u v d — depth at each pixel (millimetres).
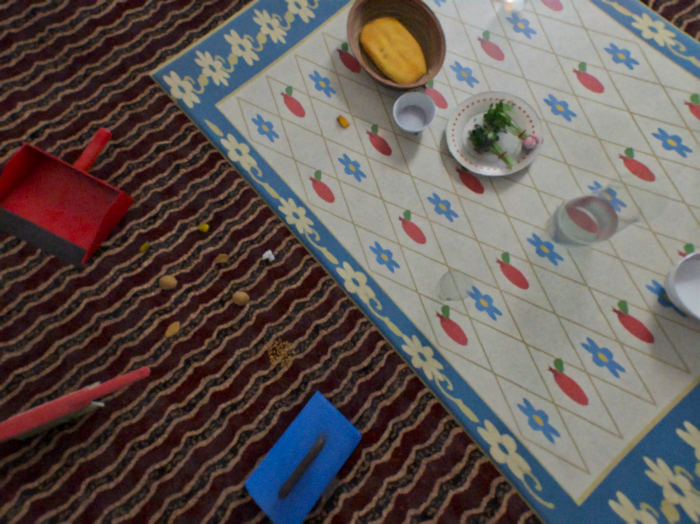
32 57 1072
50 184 986
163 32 1095
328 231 959
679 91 1038
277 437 848
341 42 1089
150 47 1084
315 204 976
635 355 887
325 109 1041
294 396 867
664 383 875
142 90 1054
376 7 1077
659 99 1035
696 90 1038
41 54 1074
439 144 1015
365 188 987
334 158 1007
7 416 868
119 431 856
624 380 875
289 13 1110
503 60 1070
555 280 927
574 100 1039
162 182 992
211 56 1078
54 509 827
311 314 910
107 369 886
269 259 936
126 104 1044
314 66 1072
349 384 872
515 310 910
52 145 1015
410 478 830
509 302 914
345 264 938
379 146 1015
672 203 970
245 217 970
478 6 1109
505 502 821
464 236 954
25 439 857
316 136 1023
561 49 1074
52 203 974
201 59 1075
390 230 958
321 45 1087
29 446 854
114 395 873
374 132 1025
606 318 906
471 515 816
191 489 829
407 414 857
